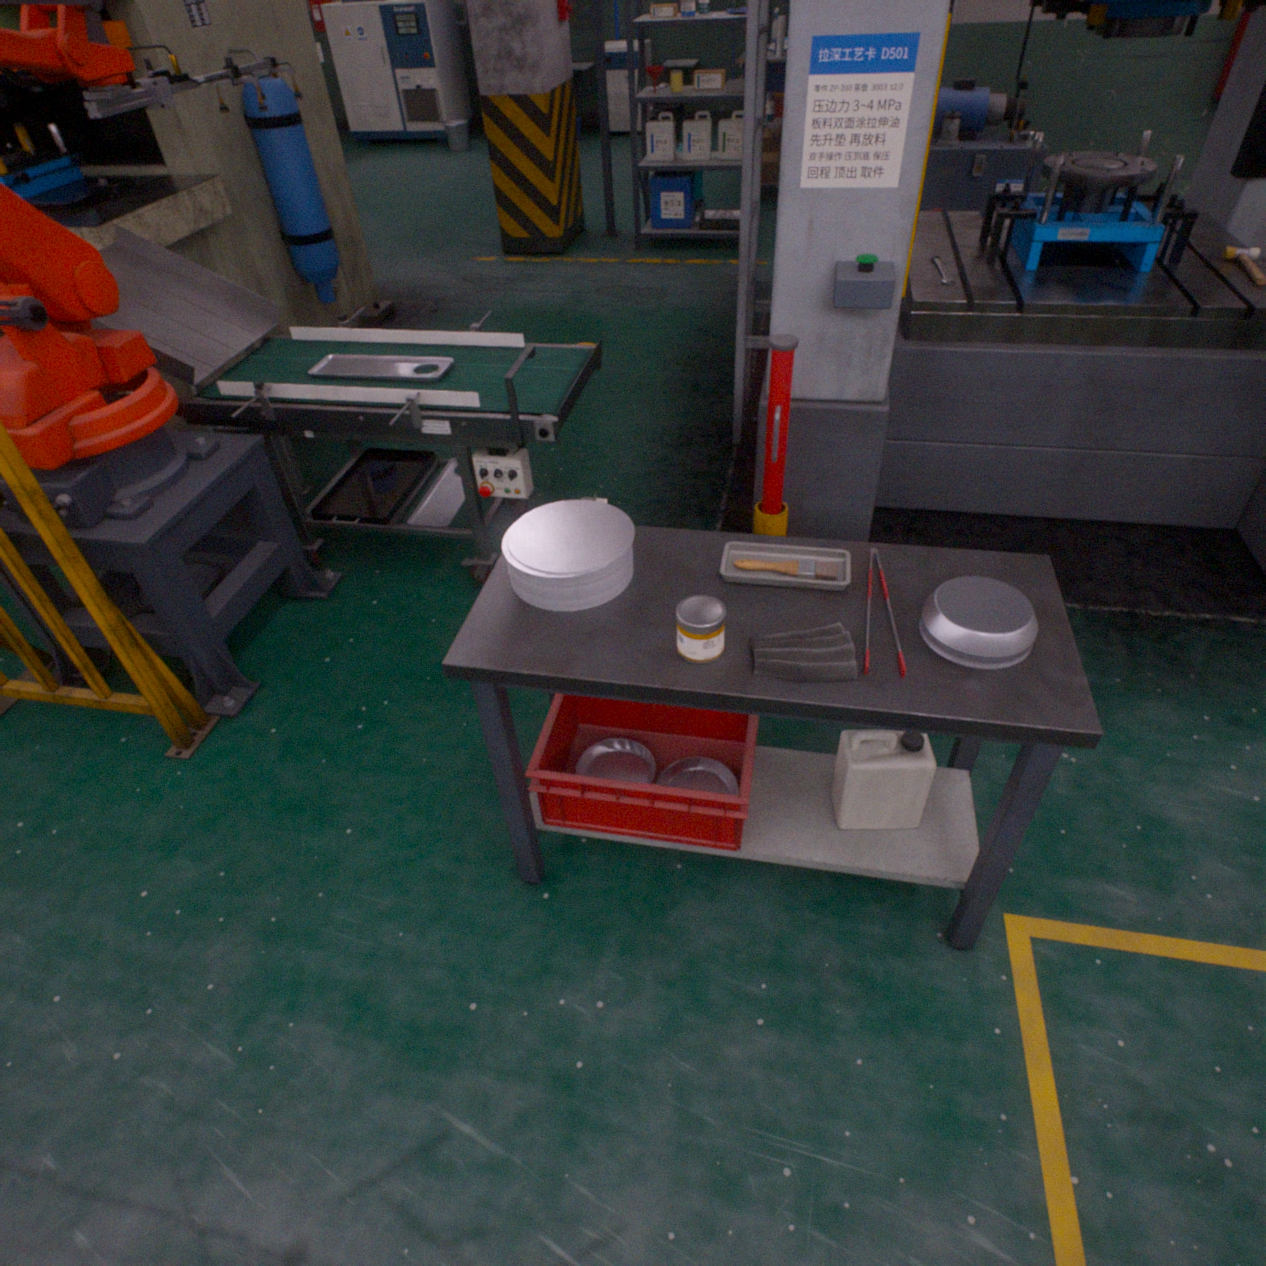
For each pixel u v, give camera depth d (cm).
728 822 182.2
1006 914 194.8
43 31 218.2
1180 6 246.8
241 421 270.5
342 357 288.5
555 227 587.5
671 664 149.3
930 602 150.4
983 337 283.9
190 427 377.1
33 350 207.2
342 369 281.6
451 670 153.2
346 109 923.9
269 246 419.3
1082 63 549.7
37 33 216.6
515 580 164.3
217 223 381.7
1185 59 538.2
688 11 507.2
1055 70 554.9
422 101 902.5
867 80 206.7
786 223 232.1
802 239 234.1
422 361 282.9
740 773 204.3
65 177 346.1
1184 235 288.2
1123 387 280.1
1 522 232.4
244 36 387.6
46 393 212.0
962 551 171.1
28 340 205.6
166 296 289.8
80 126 398.5
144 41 335.9
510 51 521.8
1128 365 275.1
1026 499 314.1
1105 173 279.1
